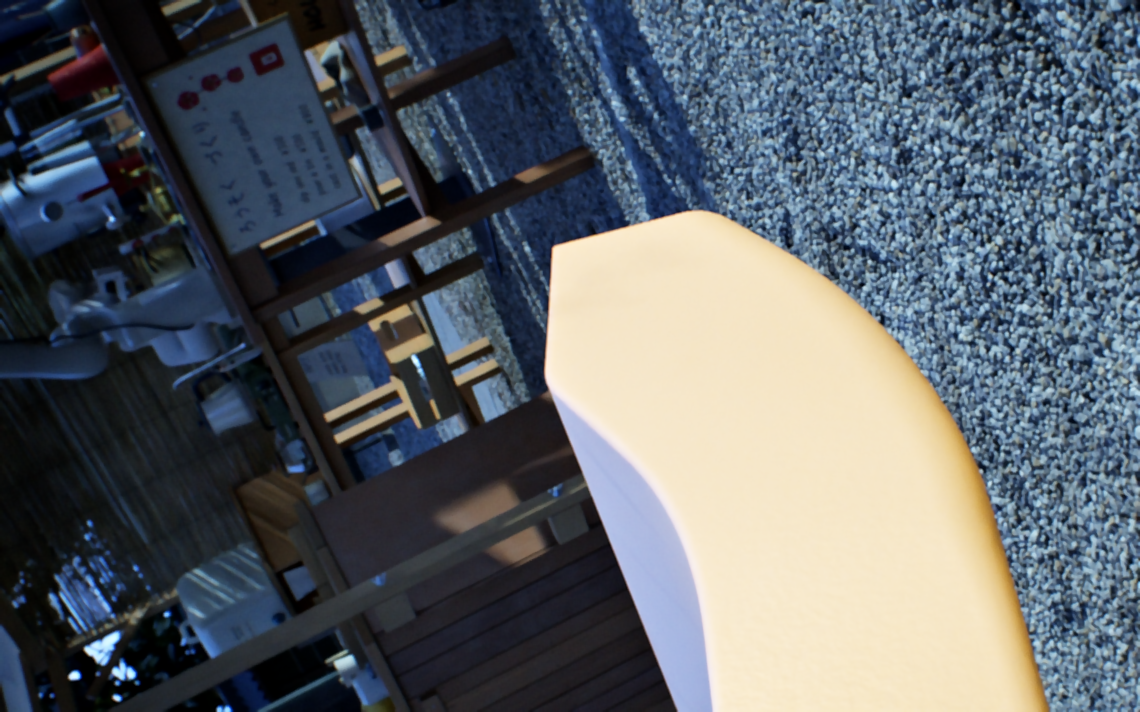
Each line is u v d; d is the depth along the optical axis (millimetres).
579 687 5972
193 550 8270
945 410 145
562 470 5689
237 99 4183
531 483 5675
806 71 3014
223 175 4281
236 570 7980
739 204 3709
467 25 5399
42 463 7647
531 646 5756
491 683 5778
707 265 168
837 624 126
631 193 4500
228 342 7296
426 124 7020
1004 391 2871
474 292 7964
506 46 4945
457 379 8337
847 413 143
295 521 8022
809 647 125
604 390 154
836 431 141
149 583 8267
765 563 132
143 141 4436
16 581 7945
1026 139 2404
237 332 7188
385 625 5421
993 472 3076
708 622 129
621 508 156
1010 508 3099
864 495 135
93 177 6585
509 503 5644
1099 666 3053
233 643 7991
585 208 5086
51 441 7601
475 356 8254
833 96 2963
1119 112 2153
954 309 2916
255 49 4131
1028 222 2503
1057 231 2450
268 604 7947
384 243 4610
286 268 6725
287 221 4429
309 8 4277
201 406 7352
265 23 4106
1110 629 2930
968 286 2826
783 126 3257
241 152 4267
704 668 158
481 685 5763
